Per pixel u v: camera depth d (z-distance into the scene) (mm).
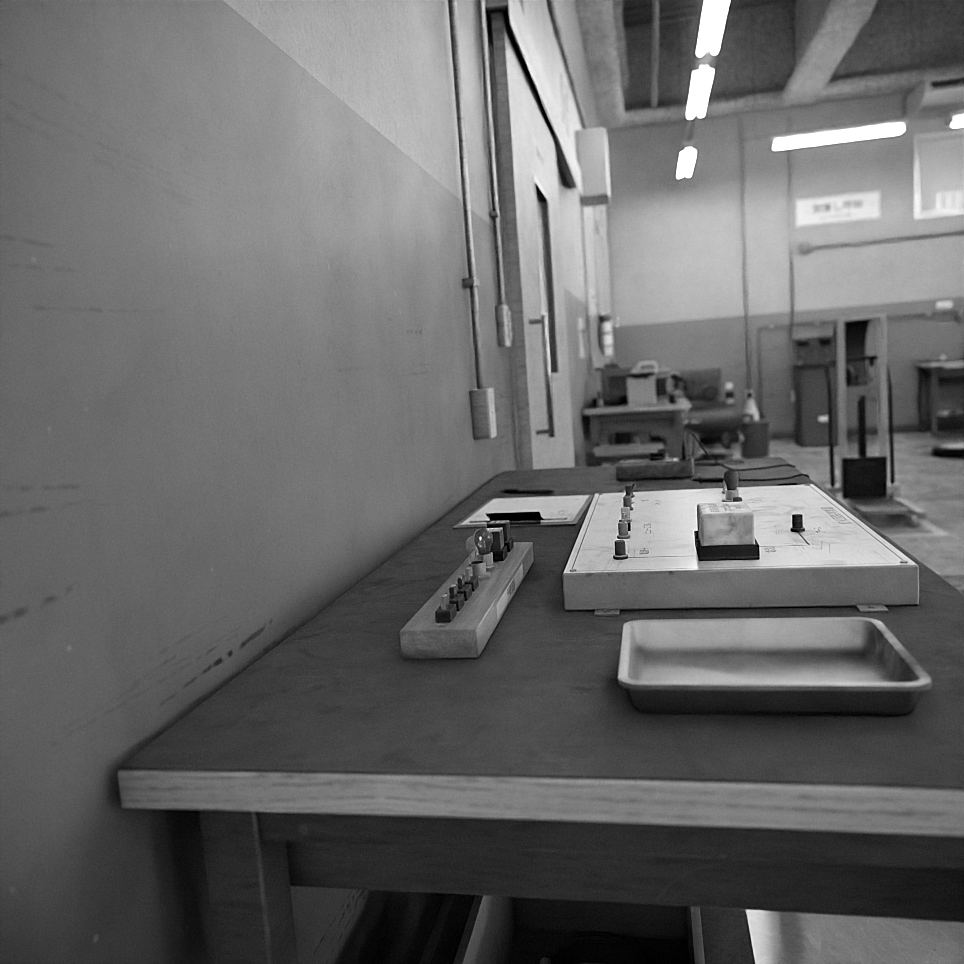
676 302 10242
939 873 653
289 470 1032
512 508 1729
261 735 705
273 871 722
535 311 2946
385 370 1425
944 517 5175
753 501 1364
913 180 9576
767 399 10200
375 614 1039
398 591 1142
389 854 741
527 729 677
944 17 9184
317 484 1116
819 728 641
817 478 7056
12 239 601
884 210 9674
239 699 790
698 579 957
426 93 1801
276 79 1052
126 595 708
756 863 679
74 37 679
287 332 1046
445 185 1934
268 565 965
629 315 10368
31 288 617
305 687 808
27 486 603
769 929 1623
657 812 586
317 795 635
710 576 954
